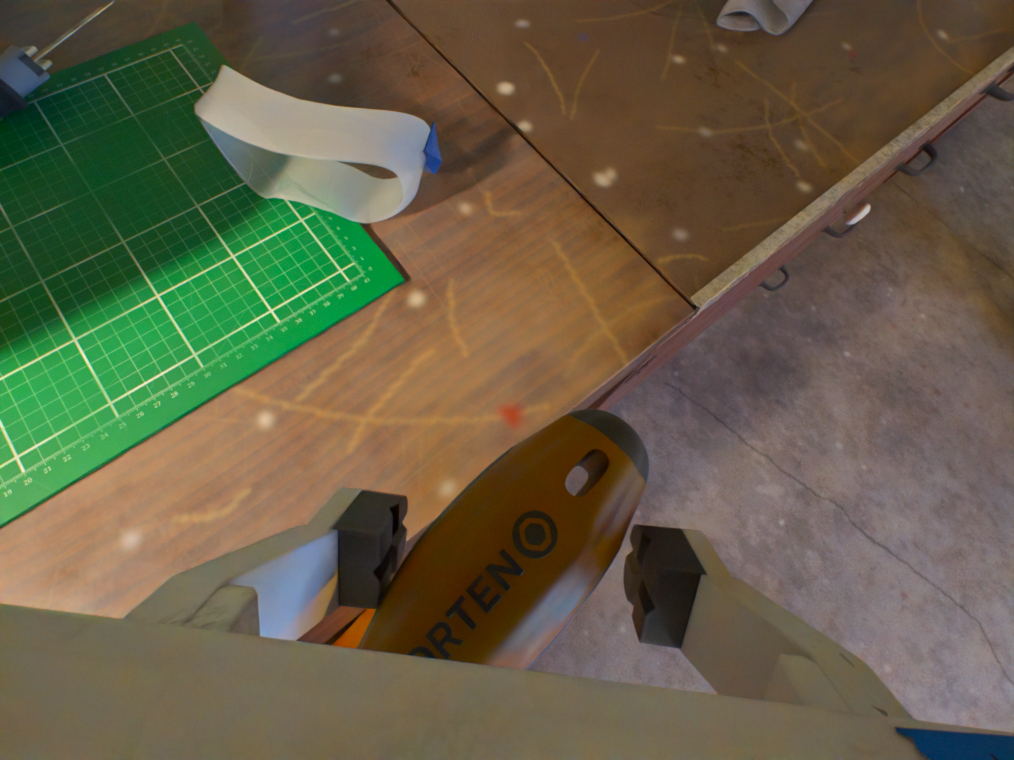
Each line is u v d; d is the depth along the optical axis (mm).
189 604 57
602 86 353
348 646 978
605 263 297
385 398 254
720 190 326
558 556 75
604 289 290
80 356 246
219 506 229
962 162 1652
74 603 210
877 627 1085
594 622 1042
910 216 1542
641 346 278
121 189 284
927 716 1028
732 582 75
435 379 260
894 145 354
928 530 1175
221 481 233
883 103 371
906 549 1154
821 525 1158
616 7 387
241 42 340
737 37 386
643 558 88
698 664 78
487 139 325
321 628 428
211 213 283
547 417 258
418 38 356
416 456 245
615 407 1225
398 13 364
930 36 407
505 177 315
